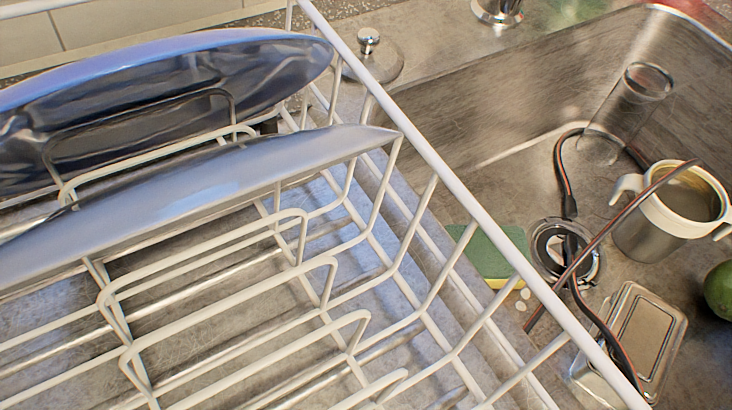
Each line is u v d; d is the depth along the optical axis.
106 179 0.371
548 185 0.623
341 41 0.287
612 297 0.506
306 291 0.317
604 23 0.556
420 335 0.332
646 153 0.655
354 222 0.374
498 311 0.341
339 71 0.298
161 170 0.178
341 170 0.400
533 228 0.583
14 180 0.288
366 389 0.210
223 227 0.360
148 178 0.168
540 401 0.311
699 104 0.584
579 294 0.520
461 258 0.360
